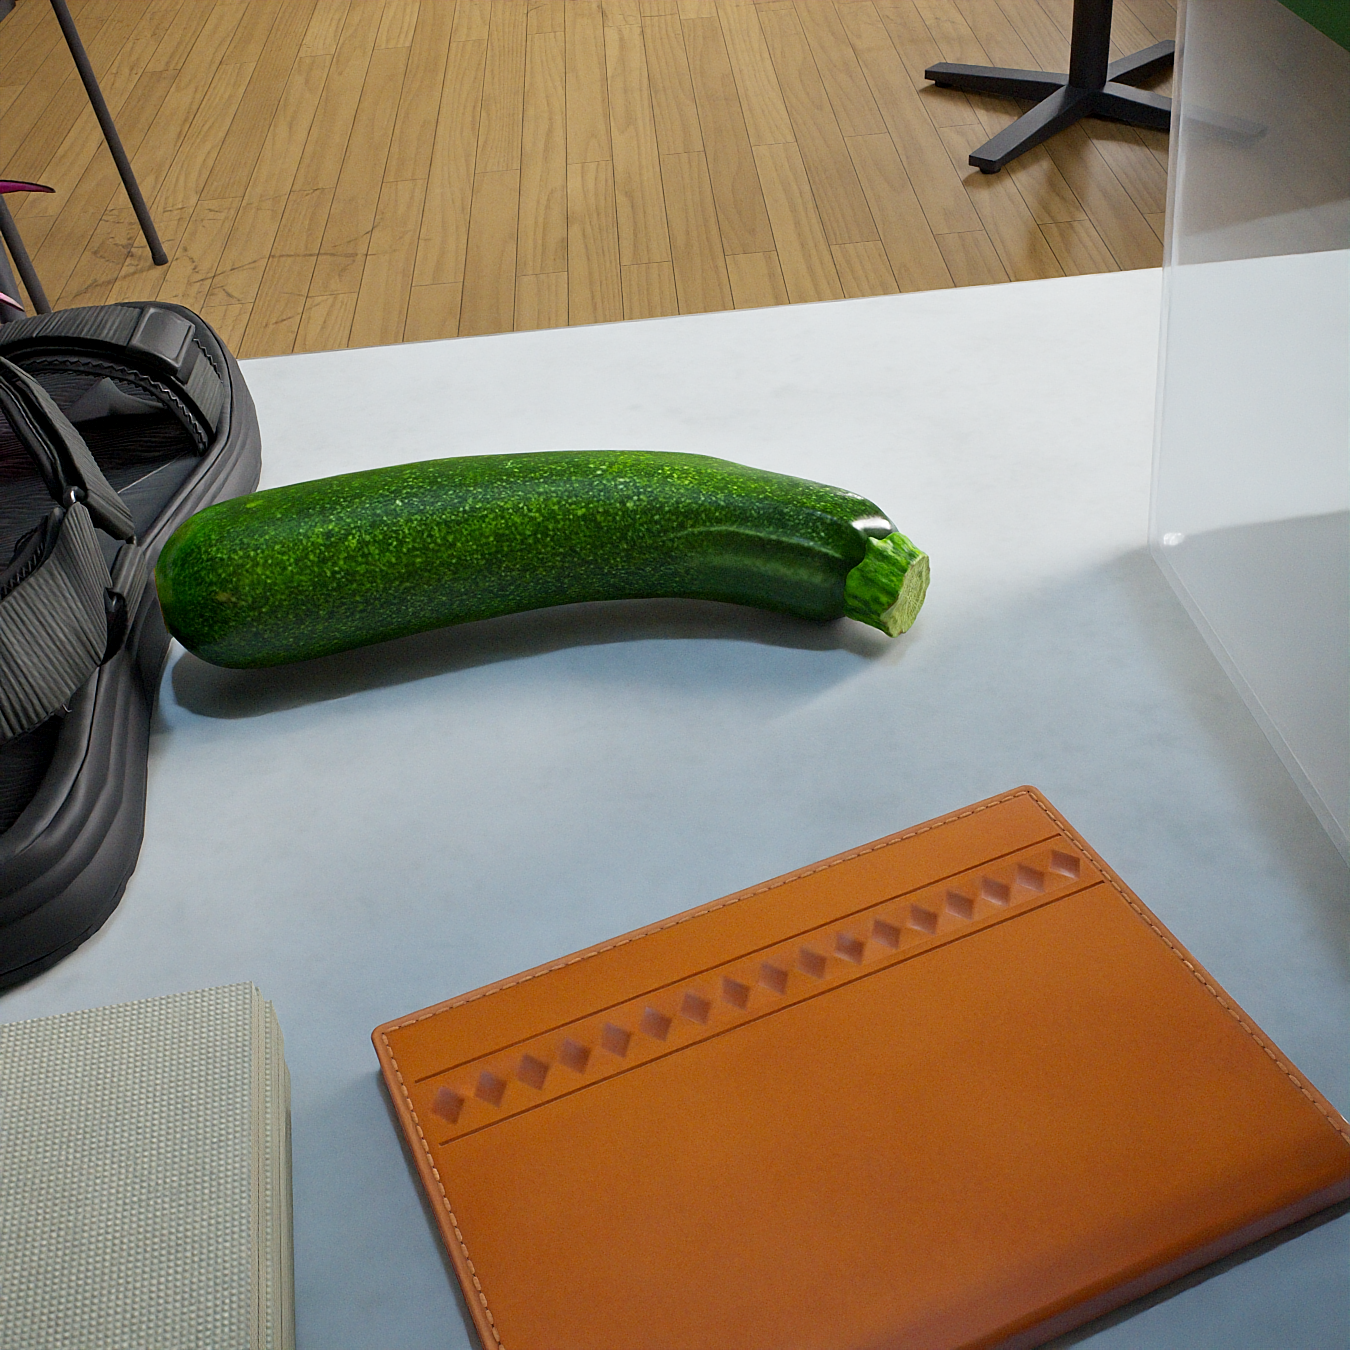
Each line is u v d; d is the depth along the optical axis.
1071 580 0.458
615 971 0.344
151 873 0.395
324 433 0.554
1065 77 2.695
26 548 0.374
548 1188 0.305
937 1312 0.280
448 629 0.462
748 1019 0.332
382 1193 0.320
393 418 0.559
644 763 0.412
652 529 0.435
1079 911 0.347
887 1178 0.301
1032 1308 0.279
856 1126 0.310
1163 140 2.587
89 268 2.518
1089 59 2.617
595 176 2.649
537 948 0.367
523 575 0.435
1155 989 0.330
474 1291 0.289
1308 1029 0.334
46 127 3.031
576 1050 0.329
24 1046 0.313
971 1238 0.290
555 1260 0.293
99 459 0.505
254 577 0.420
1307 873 0.366
